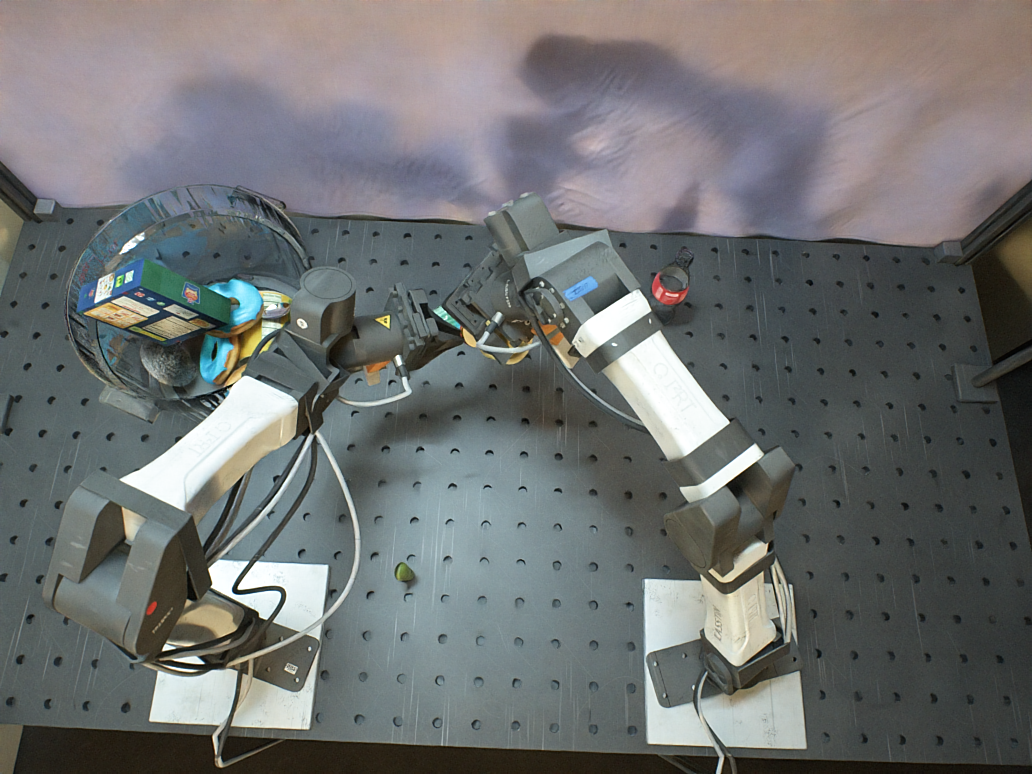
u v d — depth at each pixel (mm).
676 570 987
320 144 1005
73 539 550
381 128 966
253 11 790
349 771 1542
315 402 722
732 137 959
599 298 626
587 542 998
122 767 1533
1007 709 933
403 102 919
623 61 842
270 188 1115
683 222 1150
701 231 1172
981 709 933
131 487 562
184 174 1073
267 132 989
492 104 910
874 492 1032
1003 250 1331
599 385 1079
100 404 1051
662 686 915
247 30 817
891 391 1087
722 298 1136
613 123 941
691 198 1088
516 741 908
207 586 617
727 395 1079
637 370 606
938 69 828
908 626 968
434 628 954
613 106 913
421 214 1163
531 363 1089
